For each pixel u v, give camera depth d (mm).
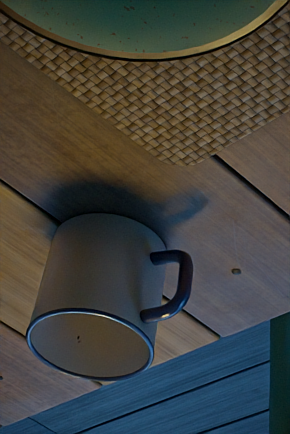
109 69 657
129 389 2406
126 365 780
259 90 655
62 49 649
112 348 794
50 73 666
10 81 681
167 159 712
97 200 759
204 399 2400
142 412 2477
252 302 829
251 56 636
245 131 684
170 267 808
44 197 763
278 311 834
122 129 696
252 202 741
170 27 611
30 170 743
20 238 803
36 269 830
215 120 679
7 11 611
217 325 858
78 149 721
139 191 746
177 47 617
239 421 2455
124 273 740
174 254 749
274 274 799
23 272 835
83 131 707
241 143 698
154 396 2416
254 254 784
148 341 734
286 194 730
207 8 599
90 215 766
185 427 2506
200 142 696
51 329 785
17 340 911
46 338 778
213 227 766
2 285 852
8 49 660
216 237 774
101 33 619
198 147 700
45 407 992
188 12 604
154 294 754
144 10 609
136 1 607
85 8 611
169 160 713
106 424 2540
